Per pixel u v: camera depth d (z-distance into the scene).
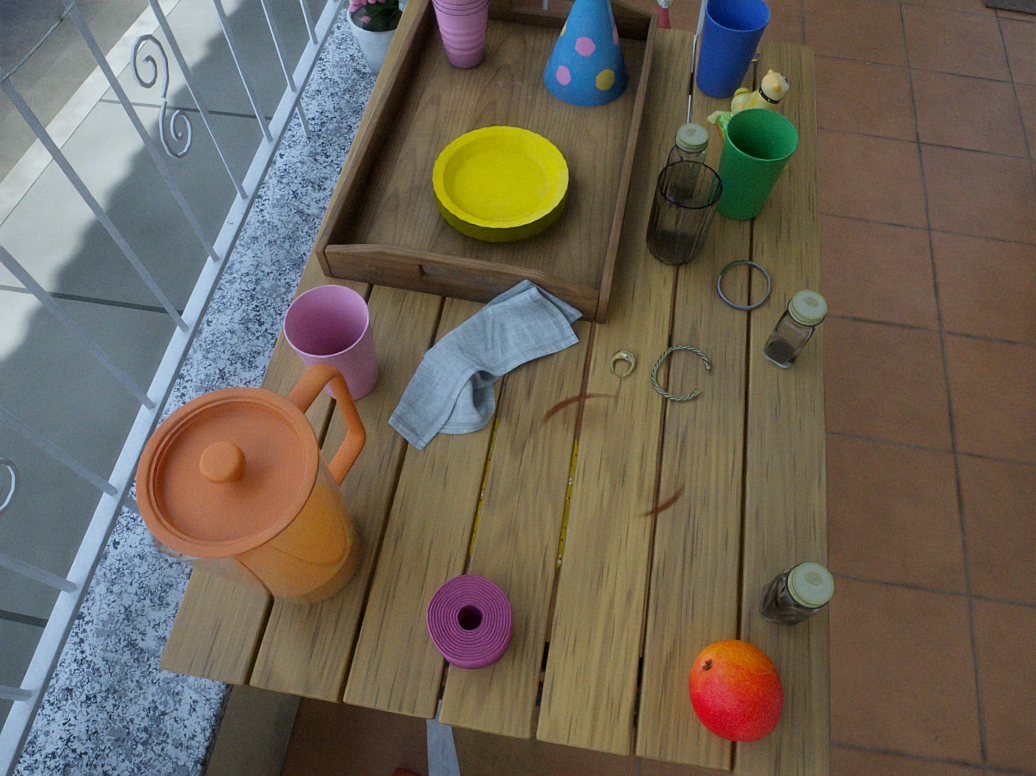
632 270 0.808
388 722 1.270
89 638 0.875
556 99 0.918
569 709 0.603
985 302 1.690
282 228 1.166
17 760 0.734
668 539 0.670
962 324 1.661
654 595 0.647
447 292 0.781
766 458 0.707
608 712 0.602
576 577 0.653
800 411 0.731
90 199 0.739
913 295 1.697
